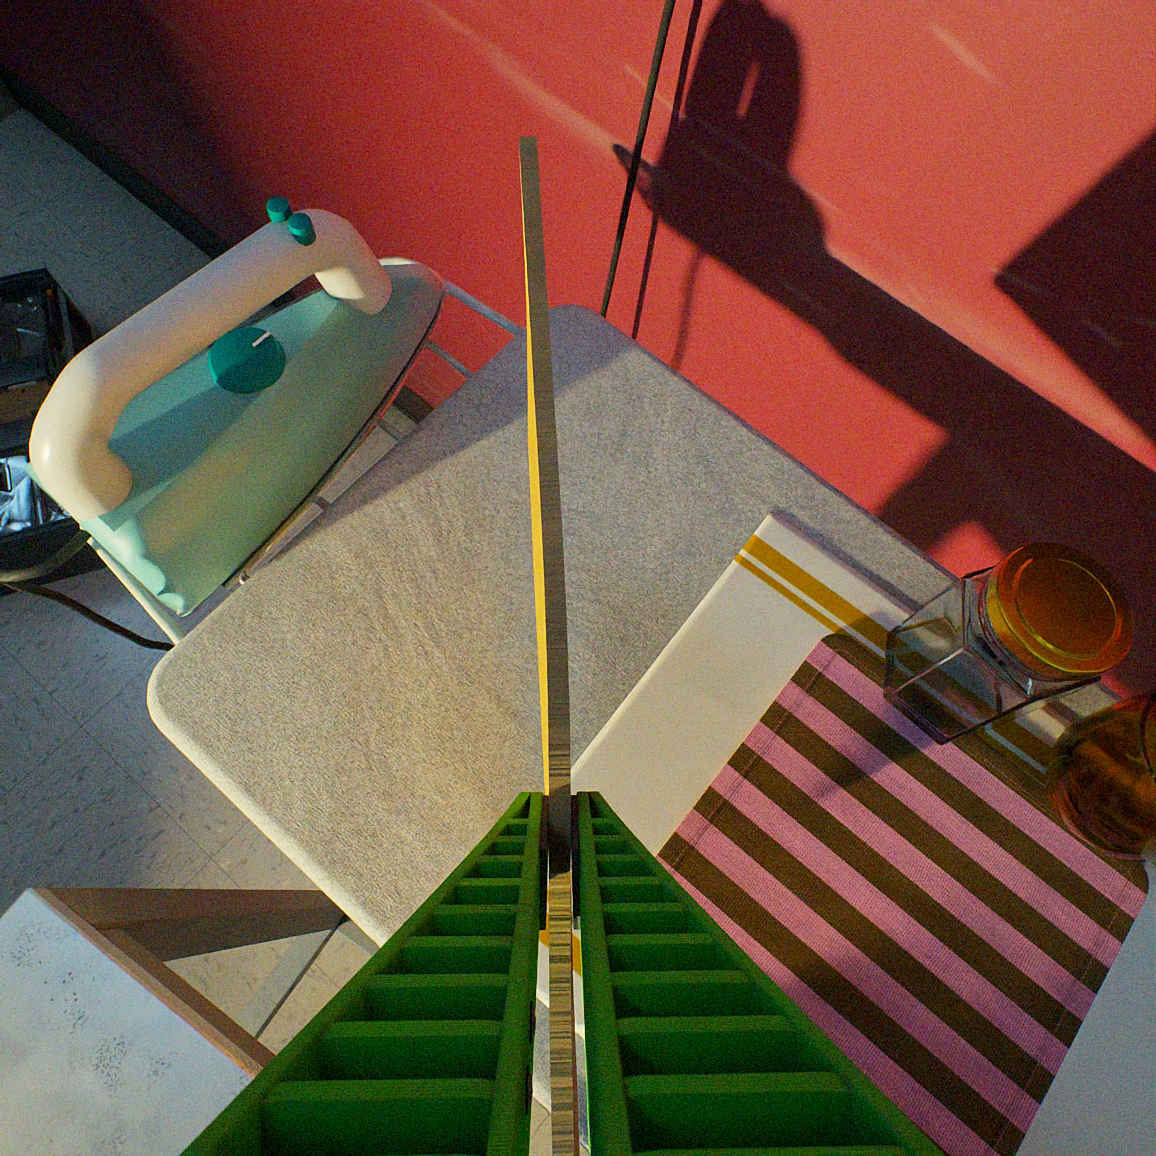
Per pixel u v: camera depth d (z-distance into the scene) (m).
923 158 0.510
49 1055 0.380
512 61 0.688
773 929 0.418
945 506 0.728
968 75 0.458
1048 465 0.618
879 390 0.680
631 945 0.087
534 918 0.096
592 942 0.087
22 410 1.328
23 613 1.343
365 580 0.477
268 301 0.422
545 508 0.143
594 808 0.140
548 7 0.621
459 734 0.448
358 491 0.497
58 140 1.715
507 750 0.446
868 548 0.505
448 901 0.100
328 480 0.512
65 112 1.599
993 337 0.570
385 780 0.436
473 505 0.499
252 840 1.239
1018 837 0.443
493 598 0.478
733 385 0.808
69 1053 0.381
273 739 0.440
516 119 0.737
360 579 0.477
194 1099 0.378
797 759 0.451
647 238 0.736
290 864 1.230
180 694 0.446
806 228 0.610
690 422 0.530
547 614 0.137
